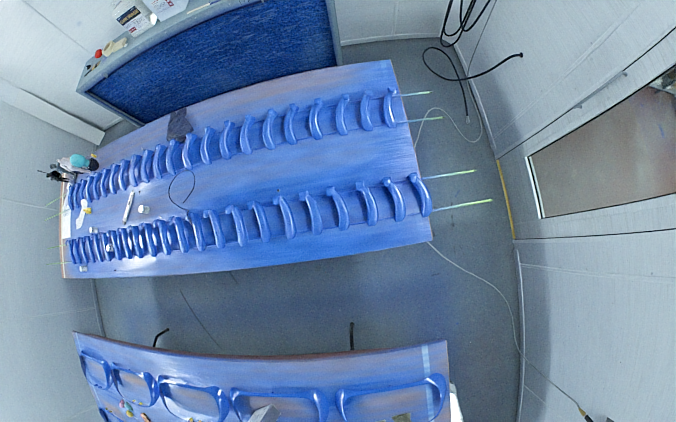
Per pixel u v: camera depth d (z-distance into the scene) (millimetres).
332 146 975
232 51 1426
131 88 1372
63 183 1076
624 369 518
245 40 1362
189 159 979
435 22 1696
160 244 961
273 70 1744
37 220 1108
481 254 1613
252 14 1167
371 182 947
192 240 955
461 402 1458
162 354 889
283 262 924
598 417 562
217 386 860
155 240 966
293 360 879
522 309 1491
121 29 1006
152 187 1003
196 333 1633
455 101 1774
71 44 816
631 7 309
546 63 918
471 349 1521
